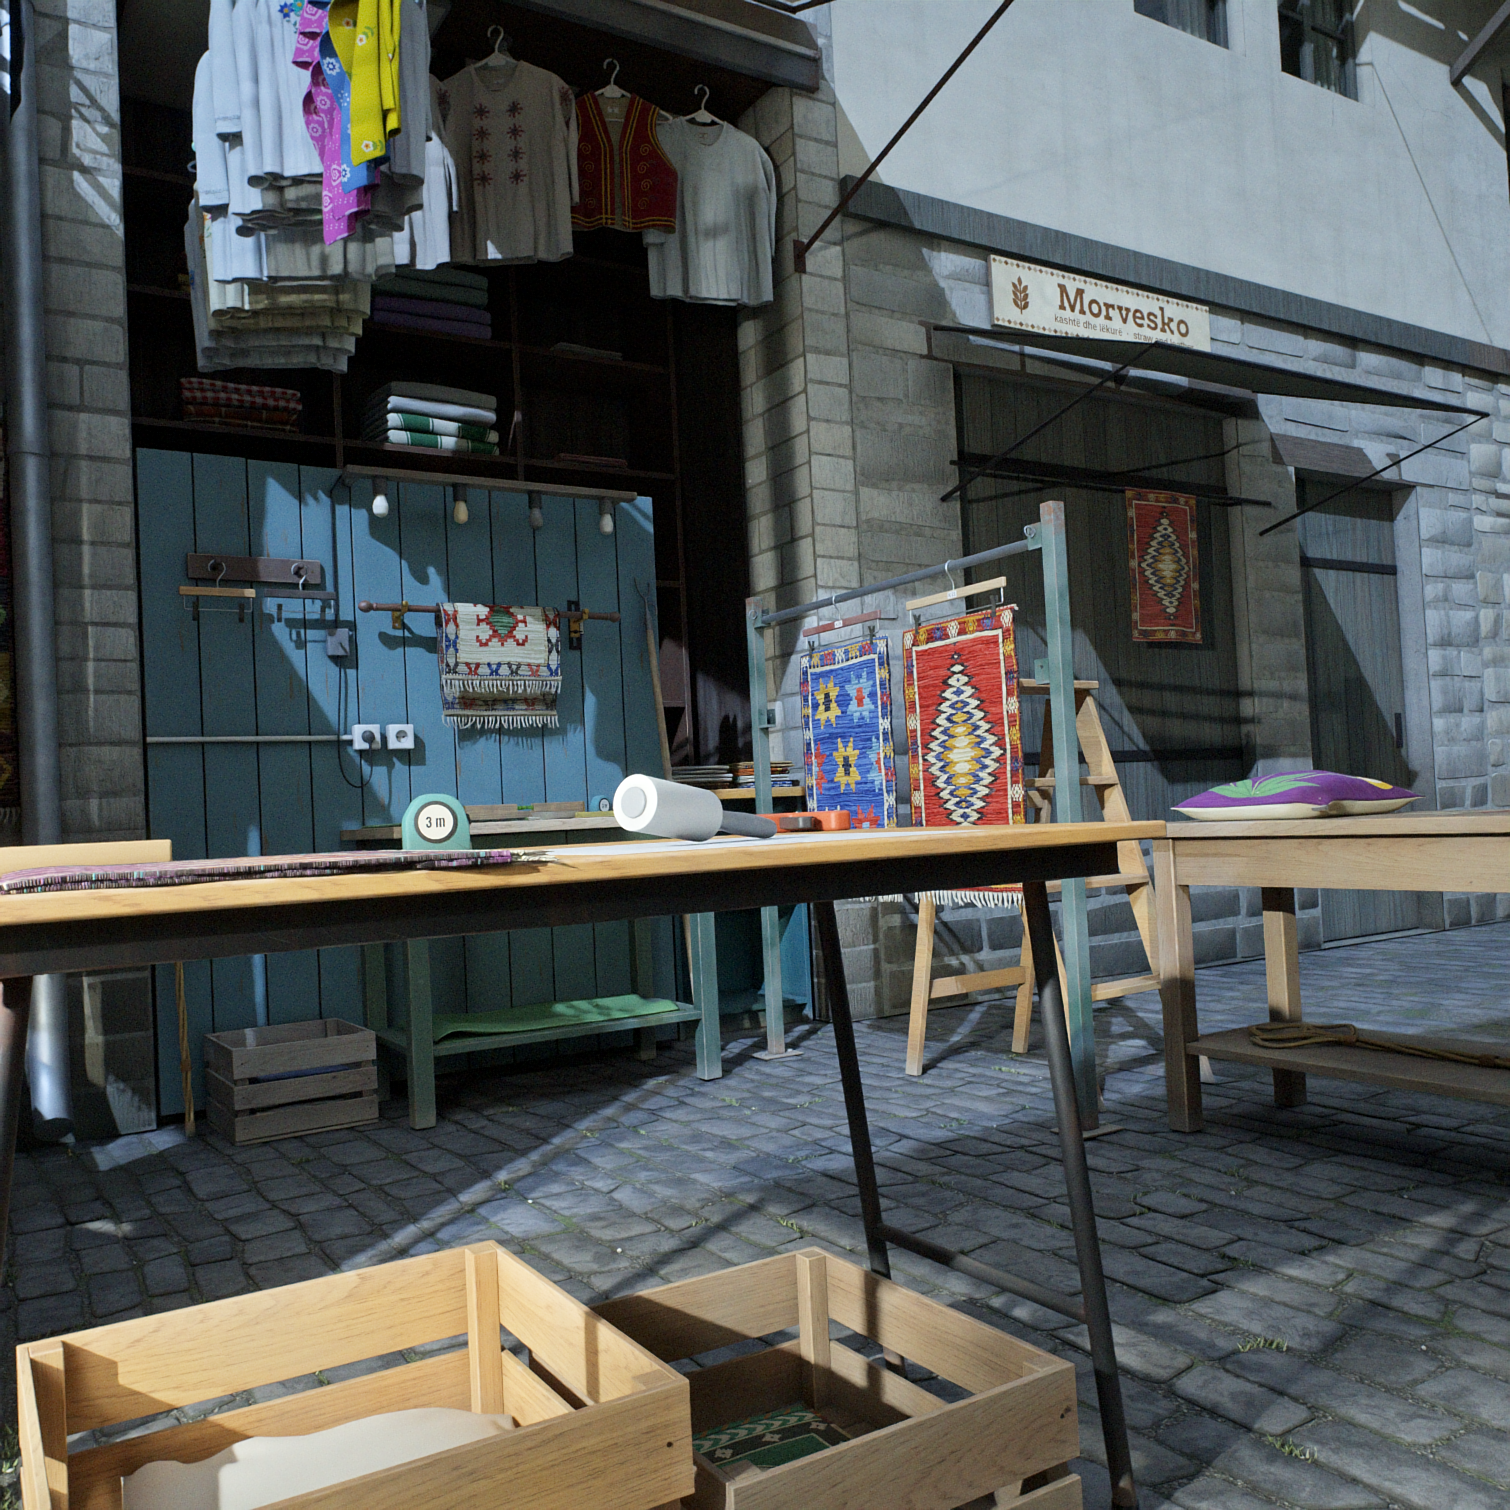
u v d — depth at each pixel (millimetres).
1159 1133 2938
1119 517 5648
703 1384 1586
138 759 3505
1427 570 6709
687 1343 1577
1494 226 7231
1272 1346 1792
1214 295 5872
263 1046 3281
